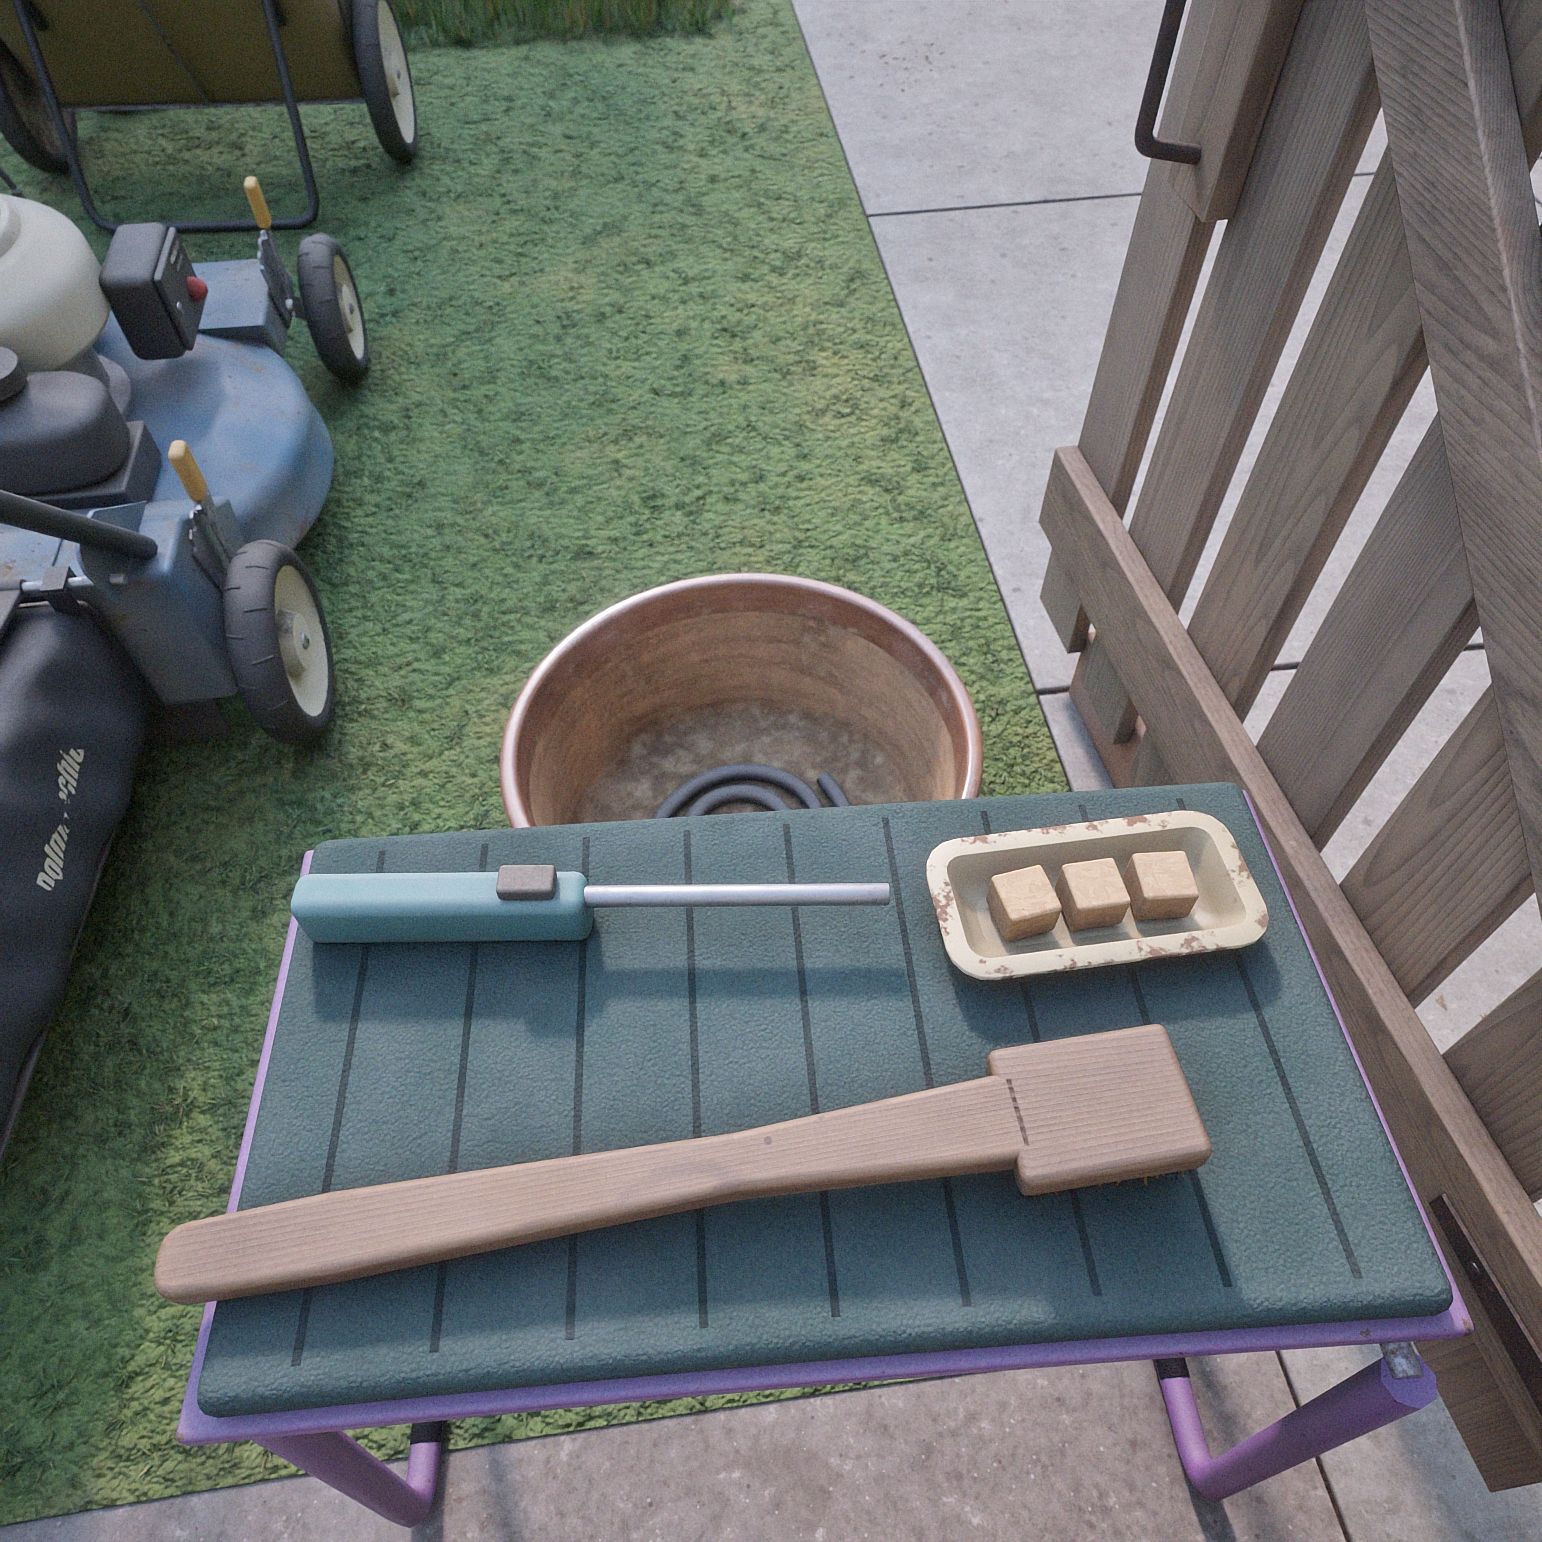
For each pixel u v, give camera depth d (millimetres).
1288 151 692
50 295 1094
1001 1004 479
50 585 939
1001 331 1631
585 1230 412
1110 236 1788
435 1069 463
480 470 1448
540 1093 457
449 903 475
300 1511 774
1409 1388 448
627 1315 407
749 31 2280
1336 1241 421
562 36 2251
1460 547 604
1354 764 720
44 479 1066
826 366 1583
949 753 997
